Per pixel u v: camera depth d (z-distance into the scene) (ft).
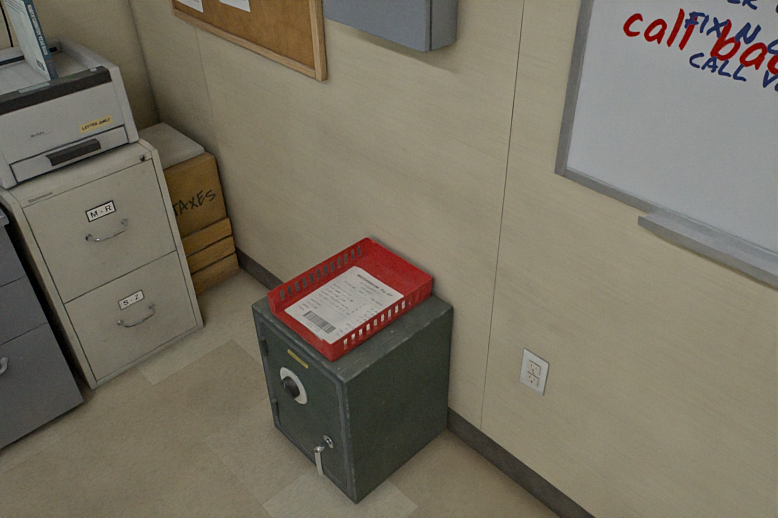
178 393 7.122
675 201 3.663
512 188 4.573
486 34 4.154
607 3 3.446
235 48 6.431
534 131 4.215
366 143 5.567
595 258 4.311
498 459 6.232
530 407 5.529
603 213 4.106
